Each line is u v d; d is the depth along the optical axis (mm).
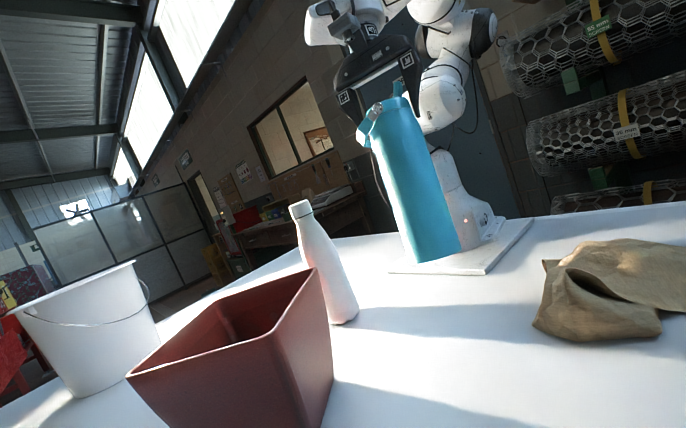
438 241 424
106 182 14477
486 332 460
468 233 733
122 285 844
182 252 6700
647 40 1322
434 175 447
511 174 2056
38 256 12683
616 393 306
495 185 2161
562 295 382
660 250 470
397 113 448
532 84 1510
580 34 1294
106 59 6928
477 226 733
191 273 6751
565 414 305
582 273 394
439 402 374
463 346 450
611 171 1410
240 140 4469
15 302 4369
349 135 2956
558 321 390
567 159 1487
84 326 768
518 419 318
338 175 3237
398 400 400
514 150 1999
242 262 4396
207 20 4194
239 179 4957
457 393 376
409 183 435
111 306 808
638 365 325
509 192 2112
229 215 4123
